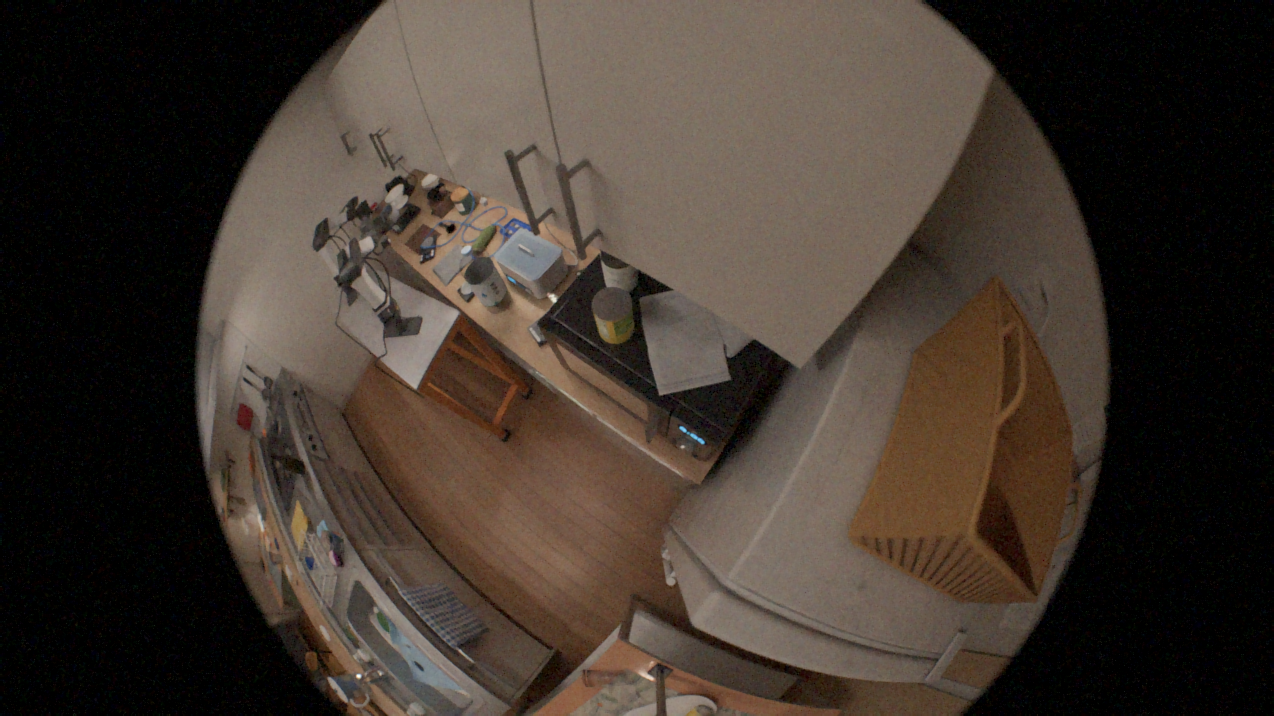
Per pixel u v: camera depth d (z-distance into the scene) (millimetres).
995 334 185
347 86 316
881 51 82
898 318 399
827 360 488
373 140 524
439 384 1971
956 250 393
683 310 800
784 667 1383
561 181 346
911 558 238
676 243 406
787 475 355
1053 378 161
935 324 399
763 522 327
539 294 1102
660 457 975
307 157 603
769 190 262
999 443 327
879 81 108
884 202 193
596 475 1809
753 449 686
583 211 458
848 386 368
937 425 251
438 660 715
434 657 718
